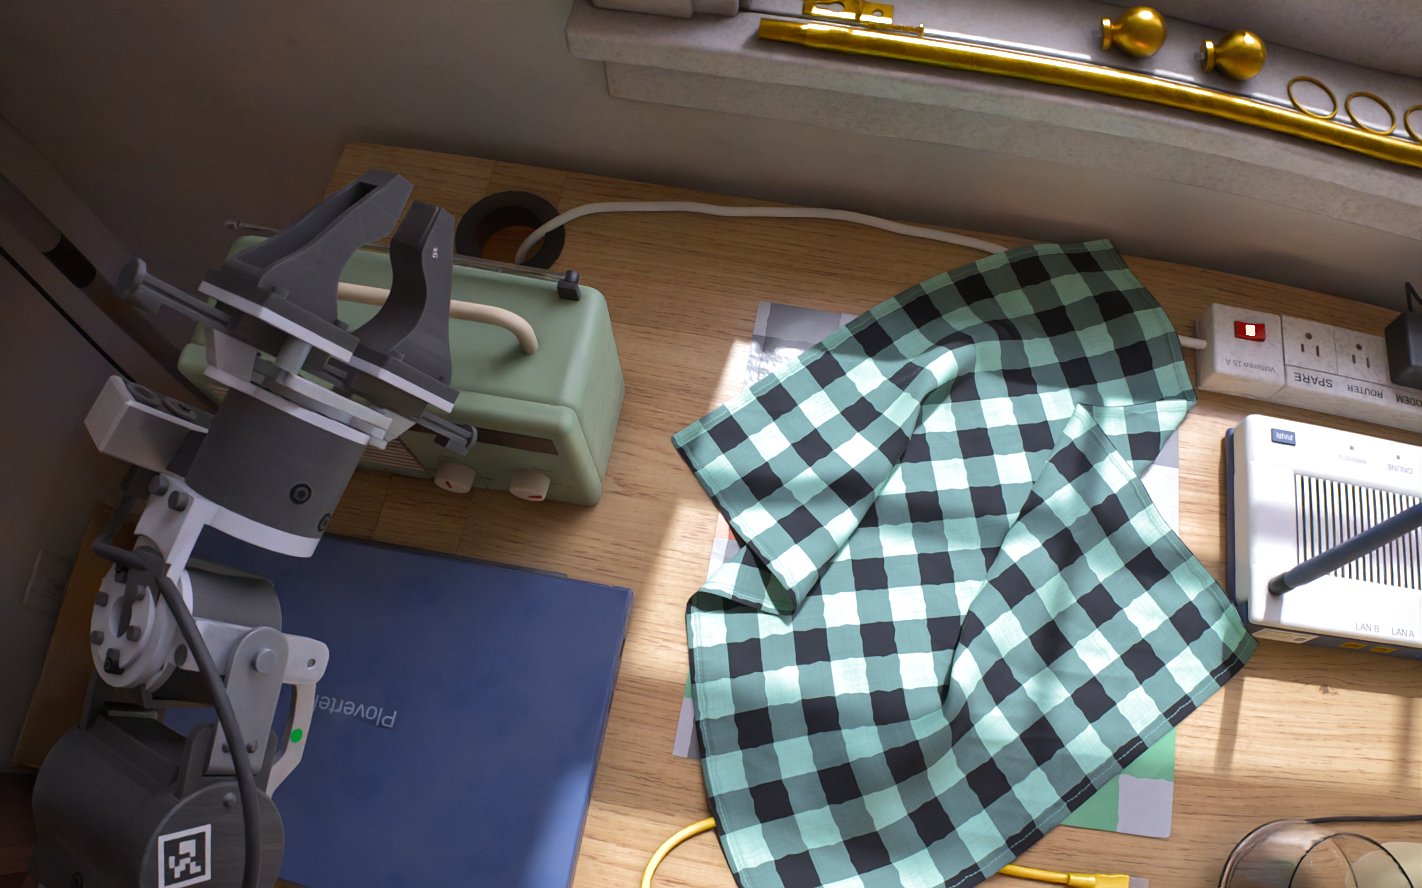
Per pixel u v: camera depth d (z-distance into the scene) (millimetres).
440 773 546
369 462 621
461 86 702
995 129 628
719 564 617
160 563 318
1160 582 612
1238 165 610
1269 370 640
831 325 684
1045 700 584
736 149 715
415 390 376
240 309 315
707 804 563
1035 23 584
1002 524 626
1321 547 583
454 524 628
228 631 326
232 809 325
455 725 556
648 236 714
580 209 714
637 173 763
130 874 293
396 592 586
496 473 589
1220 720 581
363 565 592
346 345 343
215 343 319
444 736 554
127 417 344
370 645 573
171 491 328
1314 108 565
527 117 723
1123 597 608
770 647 596
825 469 634
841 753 567
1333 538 609
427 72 693
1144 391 663
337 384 366
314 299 336
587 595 585
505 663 570
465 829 534
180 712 556
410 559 594
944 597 608
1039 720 579
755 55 574
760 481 637
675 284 698
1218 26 583
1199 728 579
